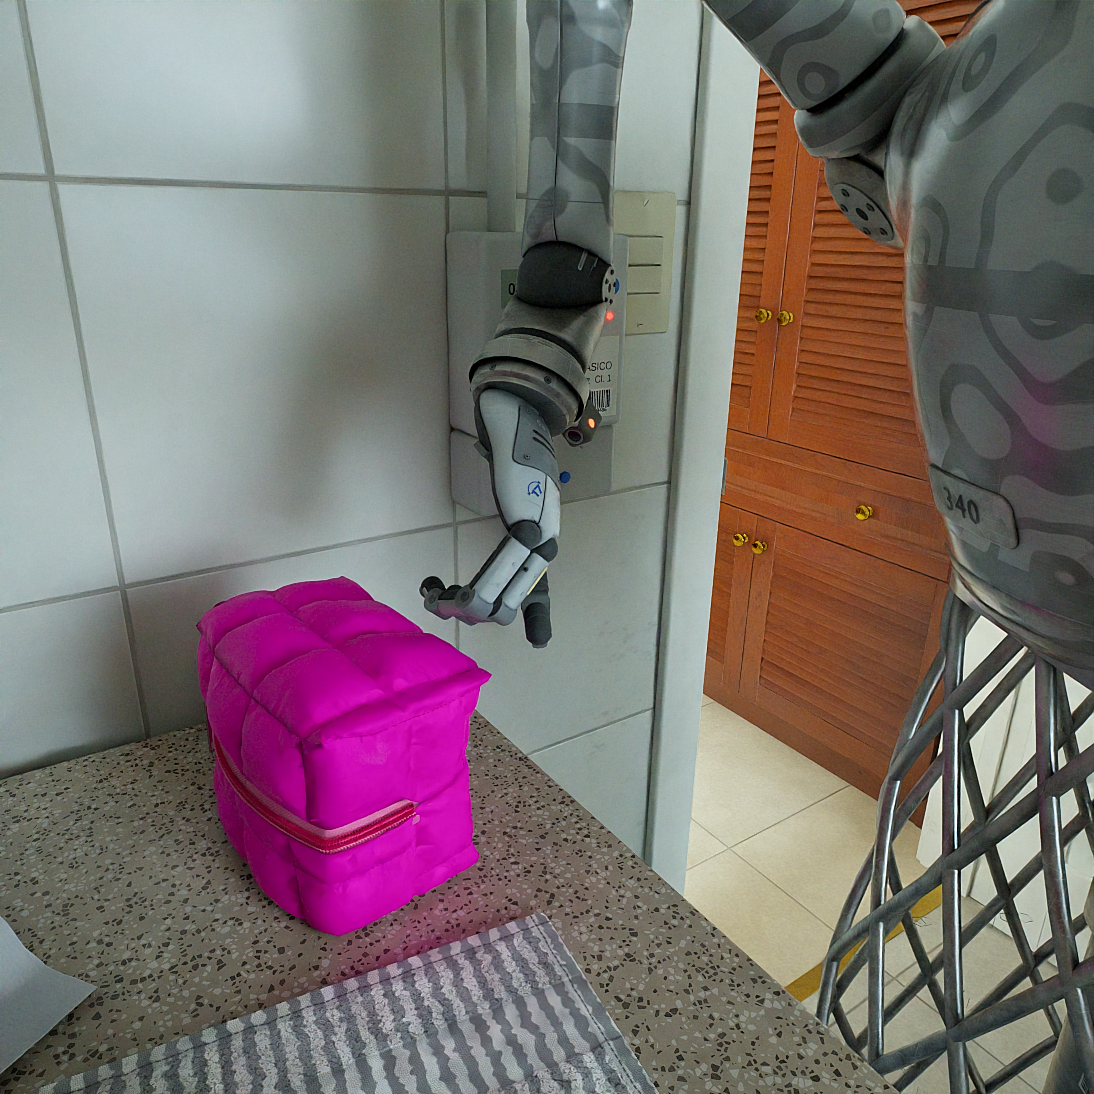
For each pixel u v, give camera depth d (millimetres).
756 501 2067
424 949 411
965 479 367
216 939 415
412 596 694
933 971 650
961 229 329
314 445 609
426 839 424
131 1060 350
